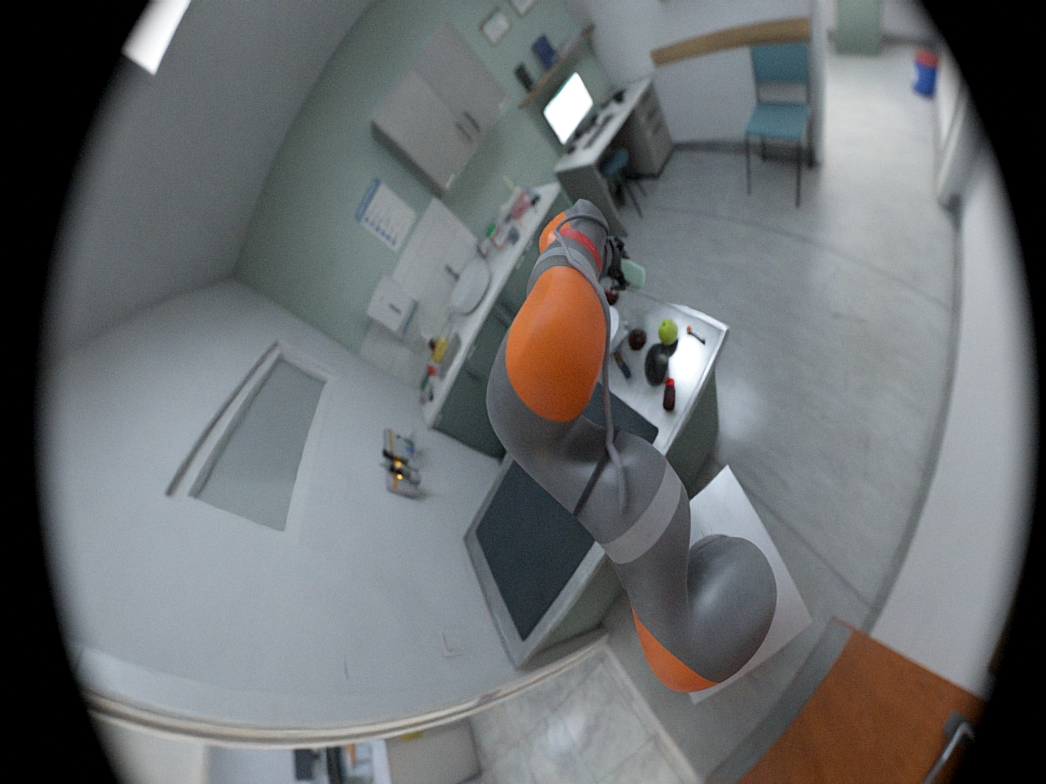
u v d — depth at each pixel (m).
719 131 1.564
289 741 0.273
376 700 0.458
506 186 1.992
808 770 0.300
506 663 0.841
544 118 1.859
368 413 1.429
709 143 1.733
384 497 1.056
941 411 0.389
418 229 1.769
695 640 0.270
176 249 0.459
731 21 0.797
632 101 1.619
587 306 0.269
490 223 1.917
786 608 0.431
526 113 1.769
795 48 0.595
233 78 0.347
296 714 0.301
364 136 1.261
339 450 1.023
